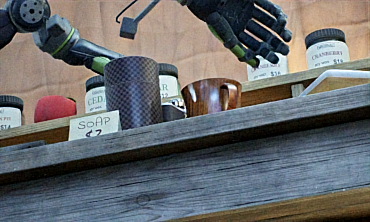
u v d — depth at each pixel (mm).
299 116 1219
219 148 1280
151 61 1442
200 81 1383
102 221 1293
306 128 1254
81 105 2127
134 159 1306
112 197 1300
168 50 2112
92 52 1582
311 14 2038
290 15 2059
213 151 1281
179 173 1284
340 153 1232
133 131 1277
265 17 1443
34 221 1320
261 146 1264
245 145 1271
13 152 1317
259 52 1452
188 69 2076
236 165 1265
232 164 1267
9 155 1317
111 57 1593
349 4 2027
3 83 2188
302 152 1246
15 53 2217
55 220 1312
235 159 1268
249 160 1263
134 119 1394
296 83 1664
